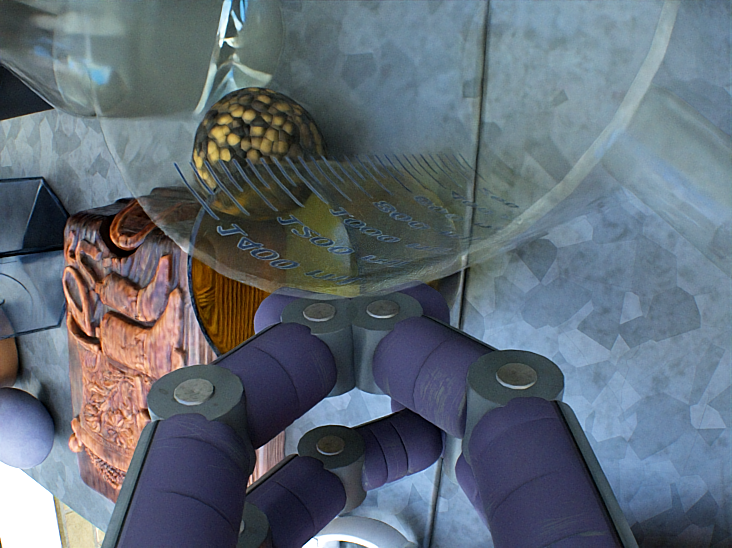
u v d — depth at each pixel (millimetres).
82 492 474
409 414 201
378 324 162
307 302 172
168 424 129
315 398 157
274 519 165
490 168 263
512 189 259
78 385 351
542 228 99
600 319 246
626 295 239
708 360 224
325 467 181
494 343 272
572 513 104
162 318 293
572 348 254
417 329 158
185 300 289
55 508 1196
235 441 132
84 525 1266
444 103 255
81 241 327
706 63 133
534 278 259
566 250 250
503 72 253
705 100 164
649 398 239
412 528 307
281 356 152
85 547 1272
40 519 1171
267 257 133
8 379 490
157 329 295
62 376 461
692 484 231
